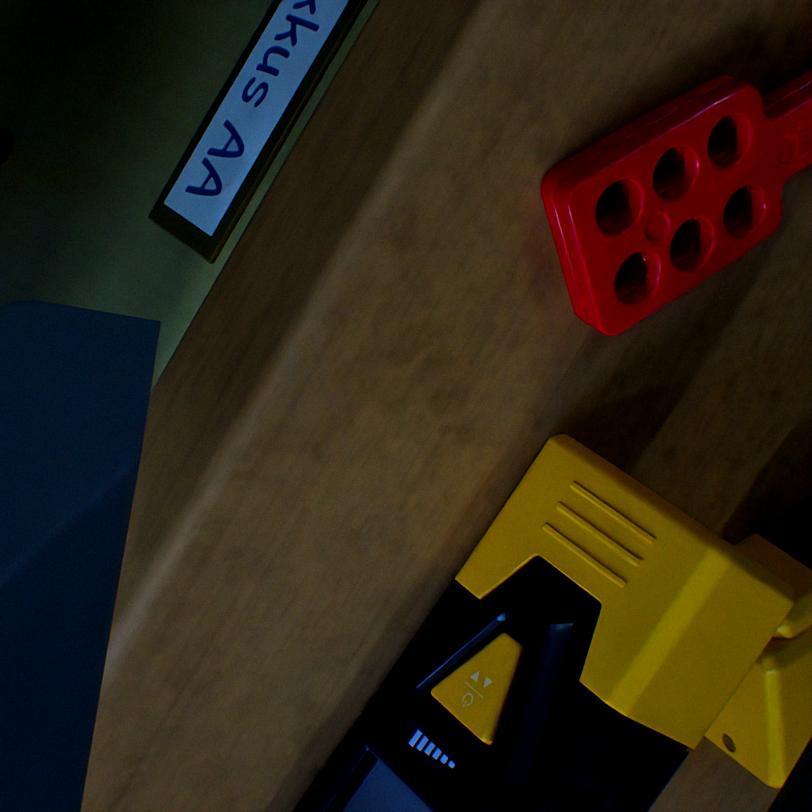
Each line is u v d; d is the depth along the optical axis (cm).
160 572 34.6
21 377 13.9
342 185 34.6
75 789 15.2
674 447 40.2
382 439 35.9
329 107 35.8
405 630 38.2
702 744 44.9
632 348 38.4
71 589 12.9
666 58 35.9
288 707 37.4
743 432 41.1
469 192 34.7
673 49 35.9
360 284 34.2
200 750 36.6
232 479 34.5
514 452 37.8
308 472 35.3
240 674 36.4
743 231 37.4
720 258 37.1
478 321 36.0
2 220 47.3
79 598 13.1
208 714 36.4
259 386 34.3
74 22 48.5
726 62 36.7
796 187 39.1
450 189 34.4
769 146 36.6
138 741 35.7
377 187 33.9
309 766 38.3
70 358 14.3
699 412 40.1
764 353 40.5
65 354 14.4
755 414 41.1
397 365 35.4
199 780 36.9
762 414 41.3
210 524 34.6
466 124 34.1
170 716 35.9
